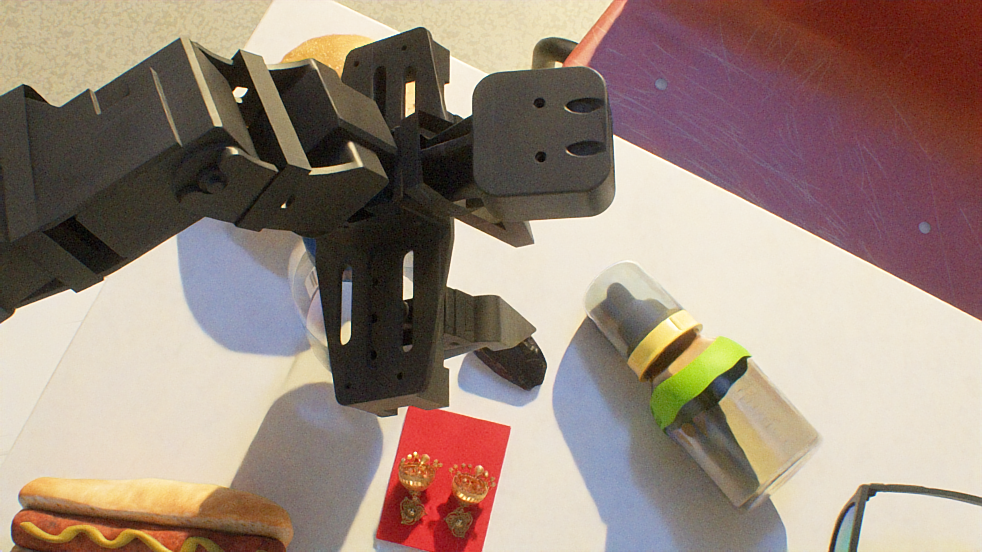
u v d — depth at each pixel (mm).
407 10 1662
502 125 500
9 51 1643
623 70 1162
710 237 824
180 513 734
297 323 808
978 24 1063
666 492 787
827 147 1149
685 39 1170
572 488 787
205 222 822
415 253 553
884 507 787
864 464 793
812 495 788
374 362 570
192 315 808
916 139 1149
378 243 562
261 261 816
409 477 766
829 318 814
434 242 549
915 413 800
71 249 494
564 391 801
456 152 510
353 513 782
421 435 790
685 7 1172
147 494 740
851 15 1126
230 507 735
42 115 490
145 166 465
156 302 809
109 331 805
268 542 733
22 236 469
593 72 500
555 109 498
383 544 778
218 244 819
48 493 736
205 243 819
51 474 784
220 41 1649
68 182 472
